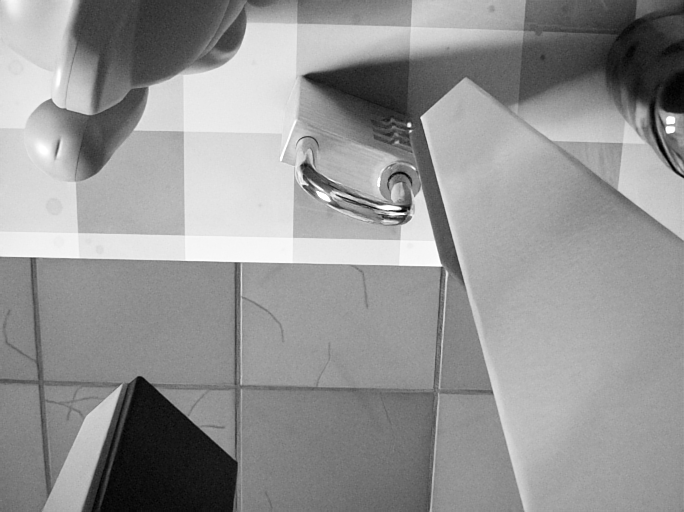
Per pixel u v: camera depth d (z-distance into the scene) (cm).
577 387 5.9
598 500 5.1
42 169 31.8
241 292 125.7
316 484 133.6
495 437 132.2
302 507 134.6
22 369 128.0
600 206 7.3
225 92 41.1
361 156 36.4
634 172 42.4
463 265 8.2
